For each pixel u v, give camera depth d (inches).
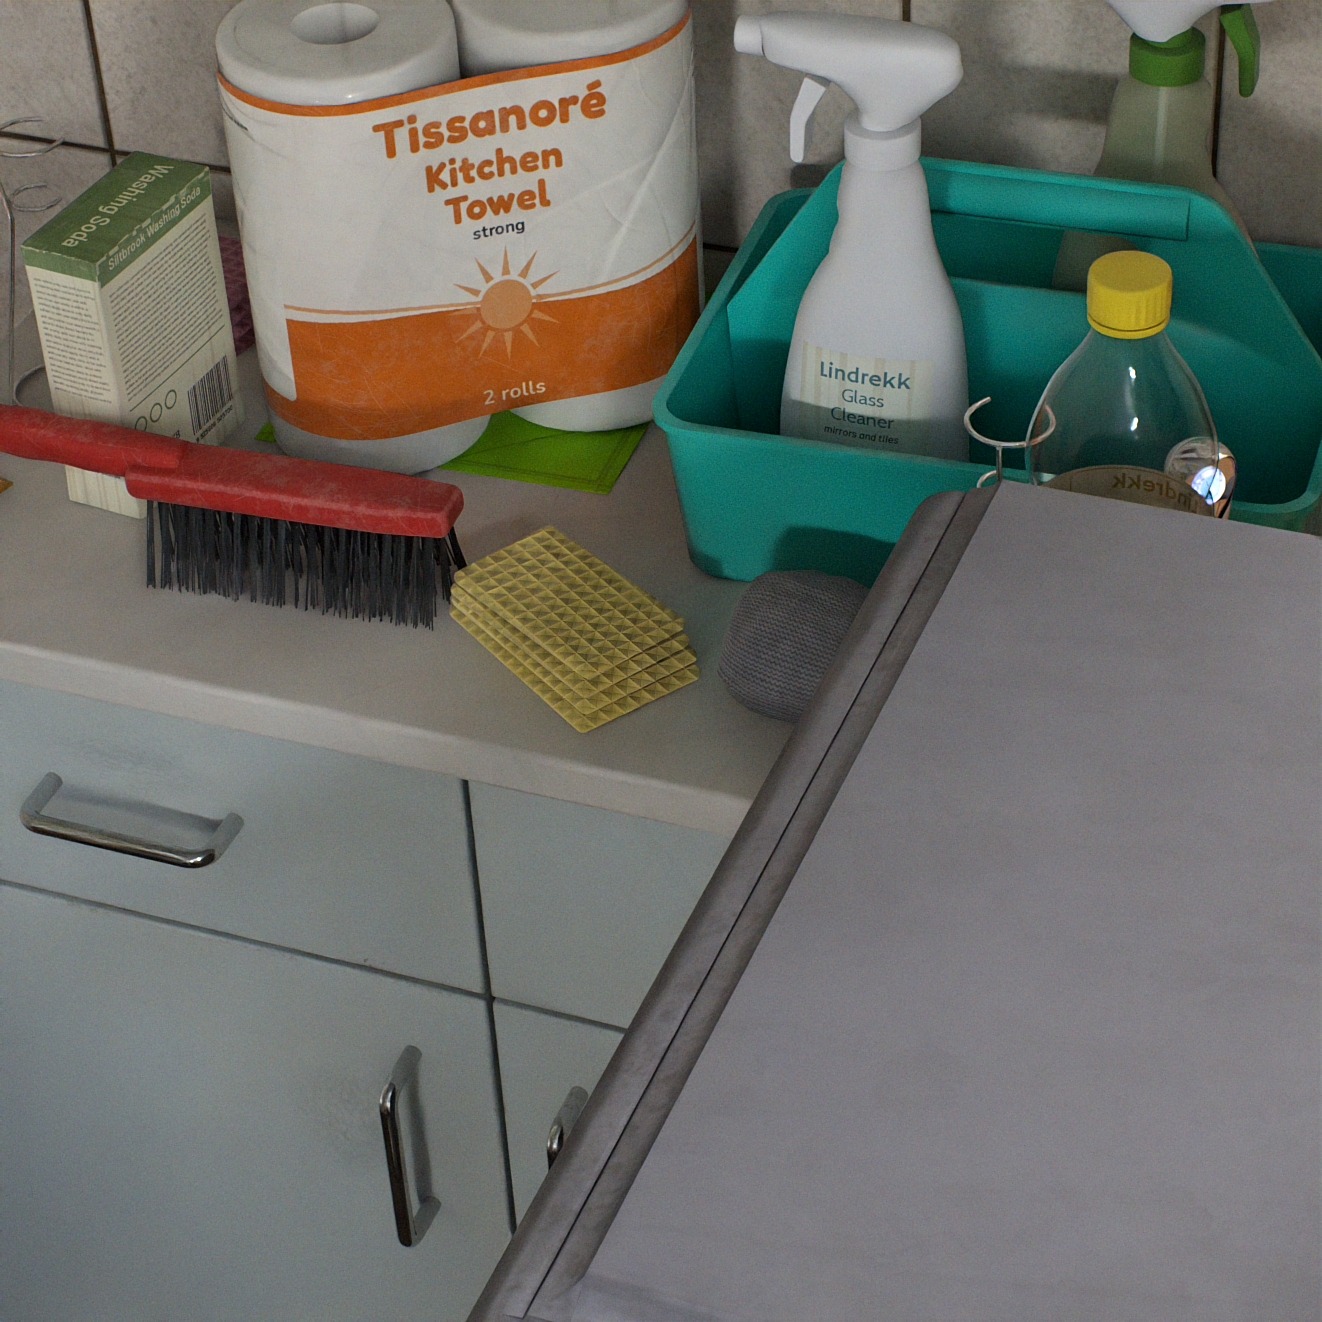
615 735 58.31
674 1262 37.42
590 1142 39.50
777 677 57.06
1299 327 58.98
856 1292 36.95
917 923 41.65
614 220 62.60
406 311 62.37
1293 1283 36.76
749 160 67.31
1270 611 46.35
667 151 62.47
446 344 63.13
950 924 41.61
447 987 63.51
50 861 65.38
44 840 65.05
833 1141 38.77
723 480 59.87
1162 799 43.30
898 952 41.25
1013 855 42.57
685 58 62.02
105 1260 73.11
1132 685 45.20
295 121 59.73
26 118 64.91
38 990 68.06
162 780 62.68
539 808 59.37
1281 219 63.65
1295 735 44.20
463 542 63.10
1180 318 59.50
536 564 60.48
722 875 43.32
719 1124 39.07
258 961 64.90
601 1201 38.51
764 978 40.99
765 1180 38.34
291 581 62.37
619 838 59.08
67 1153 71.18
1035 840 42.78
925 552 48.42
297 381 63.59
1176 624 46.22
